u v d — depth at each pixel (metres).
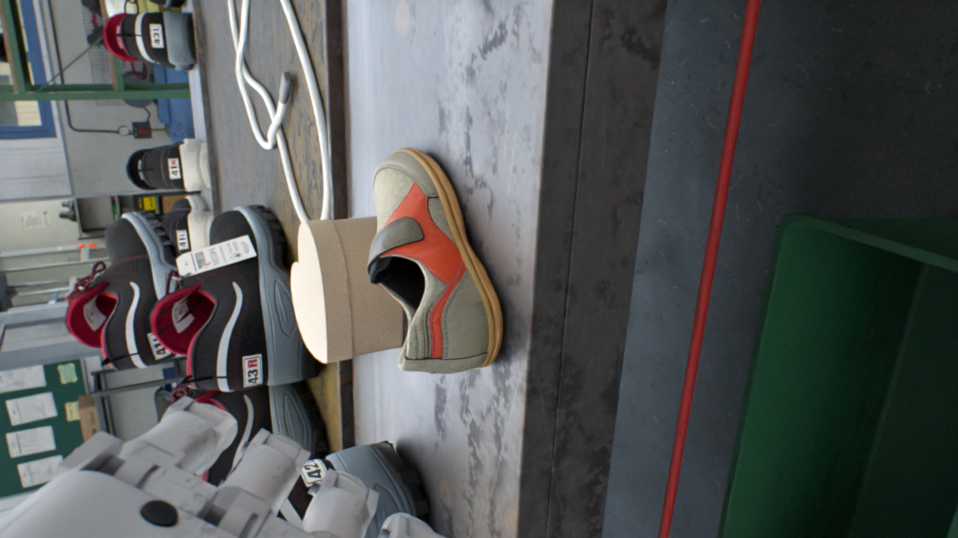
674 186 1.284
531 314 0.327
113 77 2.931
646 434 1.453
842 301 0.856
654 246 1.354
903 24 0.882
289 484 0.160
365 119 0.501
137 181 1.352
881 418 0.970
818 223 0.735
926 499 0.930
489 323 0.344
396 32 0.428
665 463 1.410
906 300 0.905
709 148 1.196
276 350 0.677
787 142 1.056
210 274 0.735
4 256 7.737
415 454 0.499
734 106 0.315
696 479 1.335
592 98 0.302
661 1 0.302
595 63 0.297
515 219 0.328
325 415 0.743
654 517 1.465
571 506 0.384
